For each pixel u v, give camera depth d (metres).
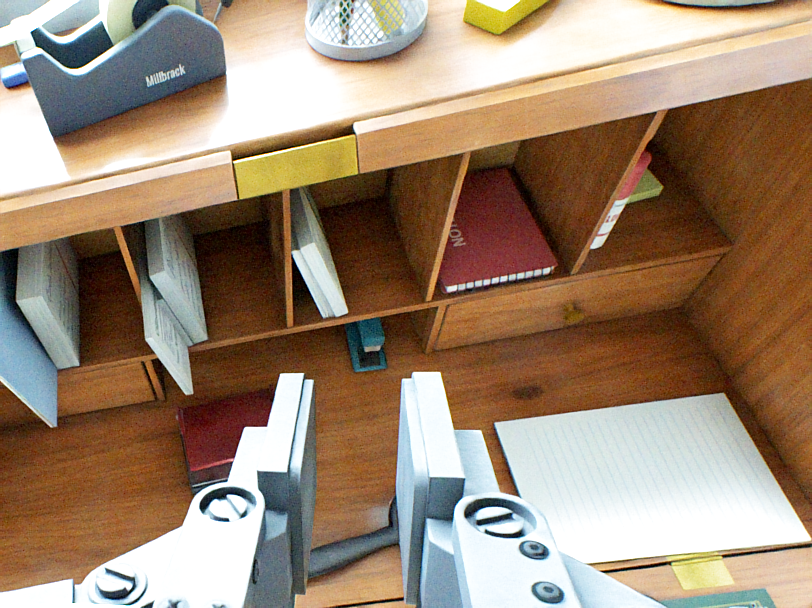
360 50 0.416
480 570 0.081
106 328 0.665
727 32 0.372
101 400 0.702
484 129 0.393
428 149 0.398
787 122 0.499
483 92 0.389
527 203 0.640
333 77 0.420
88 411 0.720
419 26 0.415
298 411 0.121
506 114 0.389
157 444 0.688
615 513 0.559
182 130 0.423
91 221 0.425
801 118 0.487
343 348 0.703
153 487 0.664
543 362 0.649
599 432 0.597
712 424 0.581
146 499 0.658
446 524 0.097
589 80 0.380
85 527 0.656
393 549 0.585
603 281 0.599
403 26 0.427
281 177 0.409
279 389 0.127
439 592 0.097
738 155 0.550
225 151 0.408
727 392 0.598
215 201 0.416
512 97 0.386
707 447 0.572
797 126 0.492
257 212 0.688
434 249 0.554
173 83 0.436
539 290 0.602
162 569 0.097
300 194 0.557
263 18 0.469
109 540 0.644
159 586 0.094
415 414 0.114
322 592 0.578
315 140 0.408
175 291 0.564
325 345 0.710
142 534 0.640
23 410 0.706
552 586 0.076
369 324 0.649
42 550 0.652
